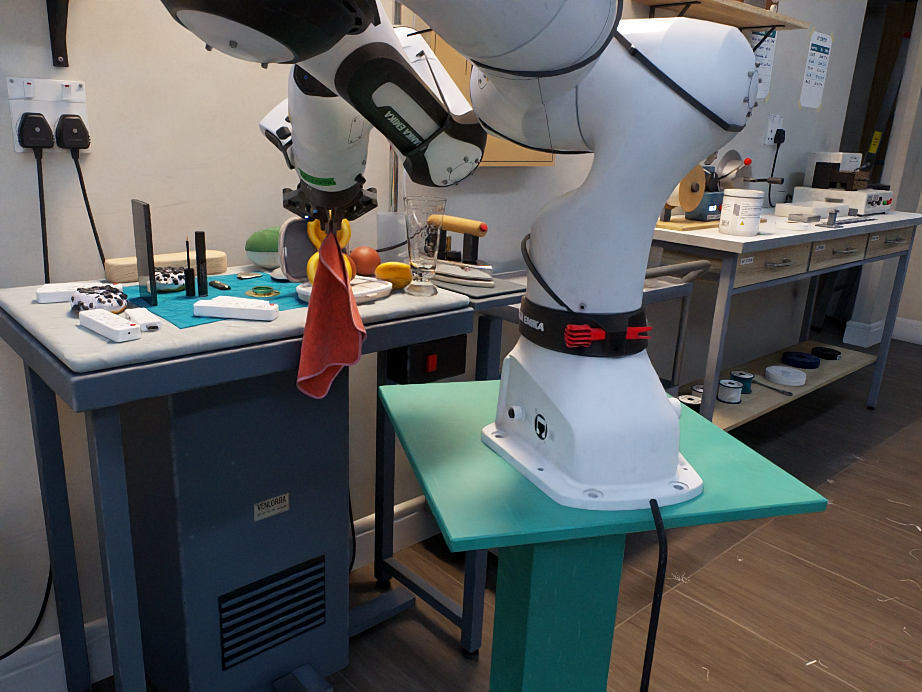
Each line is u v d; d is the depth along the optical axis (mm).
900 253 3112
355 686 1581
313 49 427
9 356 1308
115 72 1310
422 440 711
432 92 683
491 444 700
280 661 1420
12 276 1280
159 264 1320
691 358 3010
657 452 619
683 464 665
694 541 2211
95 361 906
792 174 3216
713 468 680
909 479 2691
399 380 1284
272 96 1519
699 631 1809
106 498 1004
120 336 956
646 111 577
